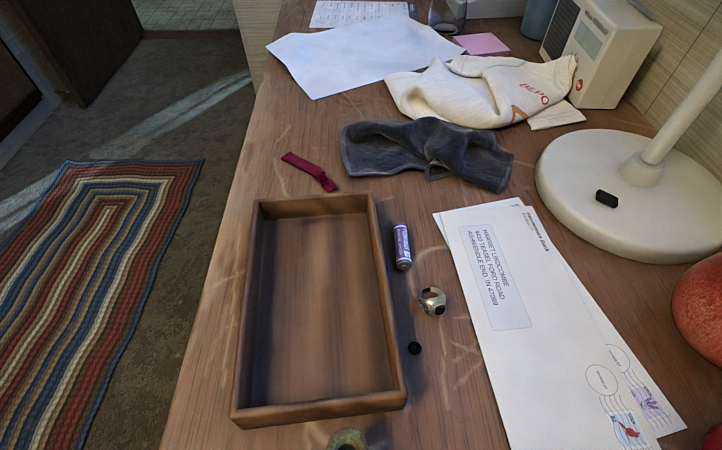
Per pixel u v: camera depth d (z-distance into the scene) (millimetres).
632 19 455
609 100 517
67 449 875
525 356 293
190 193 1430
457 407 272
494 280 339
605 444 254
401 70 597
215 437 257
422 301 316
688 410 272
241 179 428
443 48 649
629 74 487
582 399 273
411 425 264
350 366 284
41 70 1737
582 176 399
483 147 461
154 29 2420
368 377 279
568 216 377
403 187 422
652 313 322
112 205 1390
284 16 738
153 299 1142
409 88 491
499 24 722
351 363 286
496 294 329
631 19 455
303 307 316
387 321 283
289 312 313
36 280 1175
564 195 384
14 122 1557
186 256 1248
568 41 546
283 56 610
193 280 1188
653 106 521
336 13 747
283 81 573
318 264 345
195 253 1257
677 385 283
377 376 280
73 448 876
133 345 1047
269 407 239
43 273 1193
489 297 327
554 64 543
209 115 1789
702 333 271
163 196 1423
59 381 977
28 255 1236
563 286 335
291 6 772
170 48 2246
